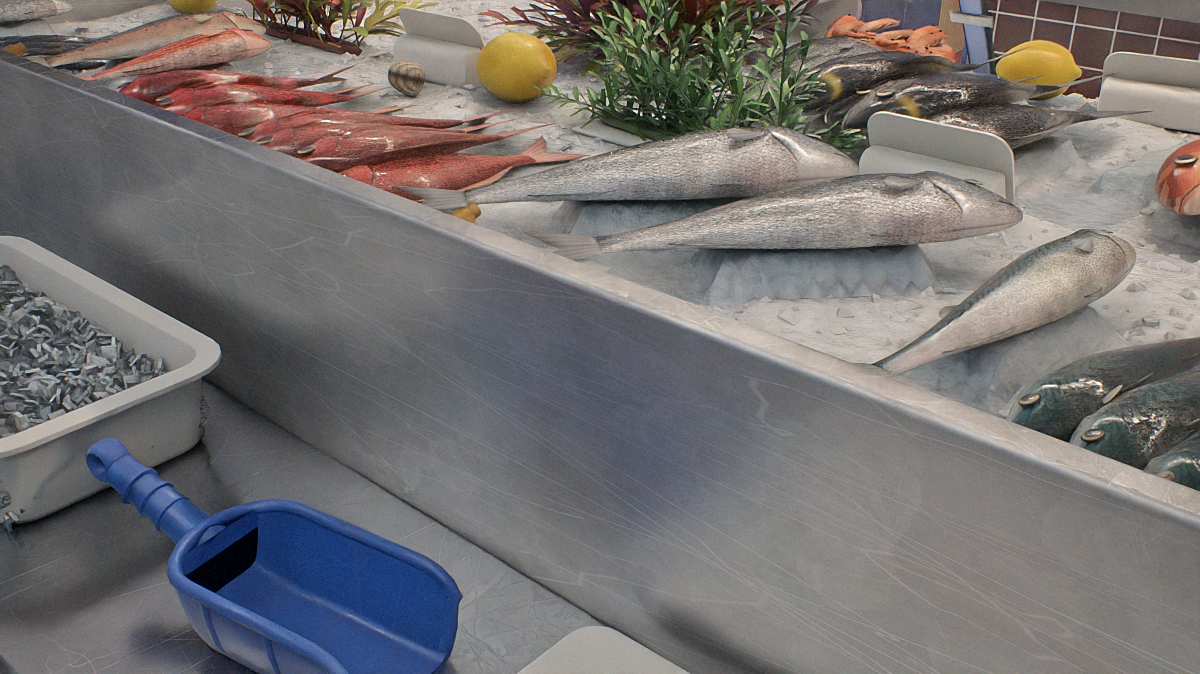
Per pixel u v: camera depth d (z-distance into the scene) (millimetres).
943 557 459
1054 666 442
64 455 694
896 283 674
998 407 555
